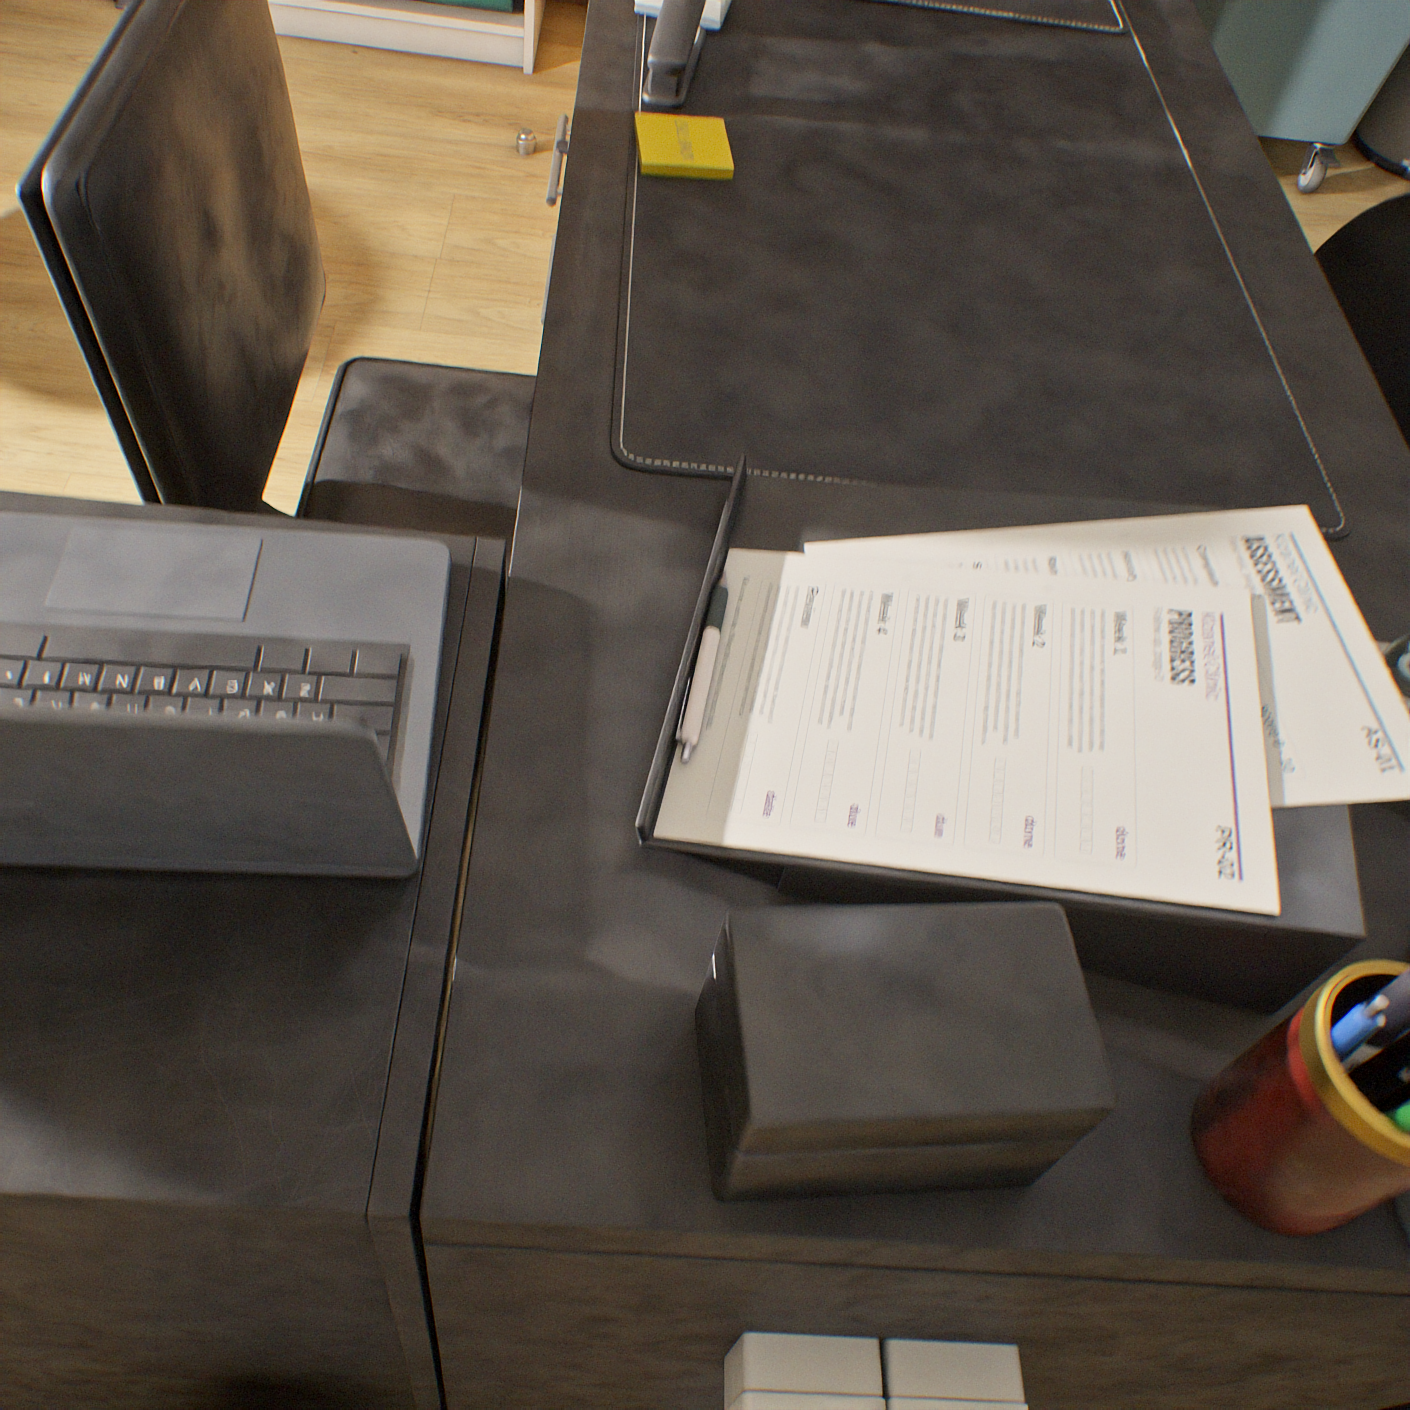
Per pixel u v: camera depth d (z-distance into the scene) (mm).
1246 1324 662
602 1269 597
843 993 510
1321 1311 636
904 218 1041
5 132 2209
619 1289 627
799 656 707
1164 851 606
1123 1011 633
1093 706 665
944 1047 501
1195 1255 565
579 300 926
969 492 784
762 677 700
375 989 591
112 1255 621
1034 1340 703
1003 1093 493
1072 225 1068
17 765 447
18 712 398
